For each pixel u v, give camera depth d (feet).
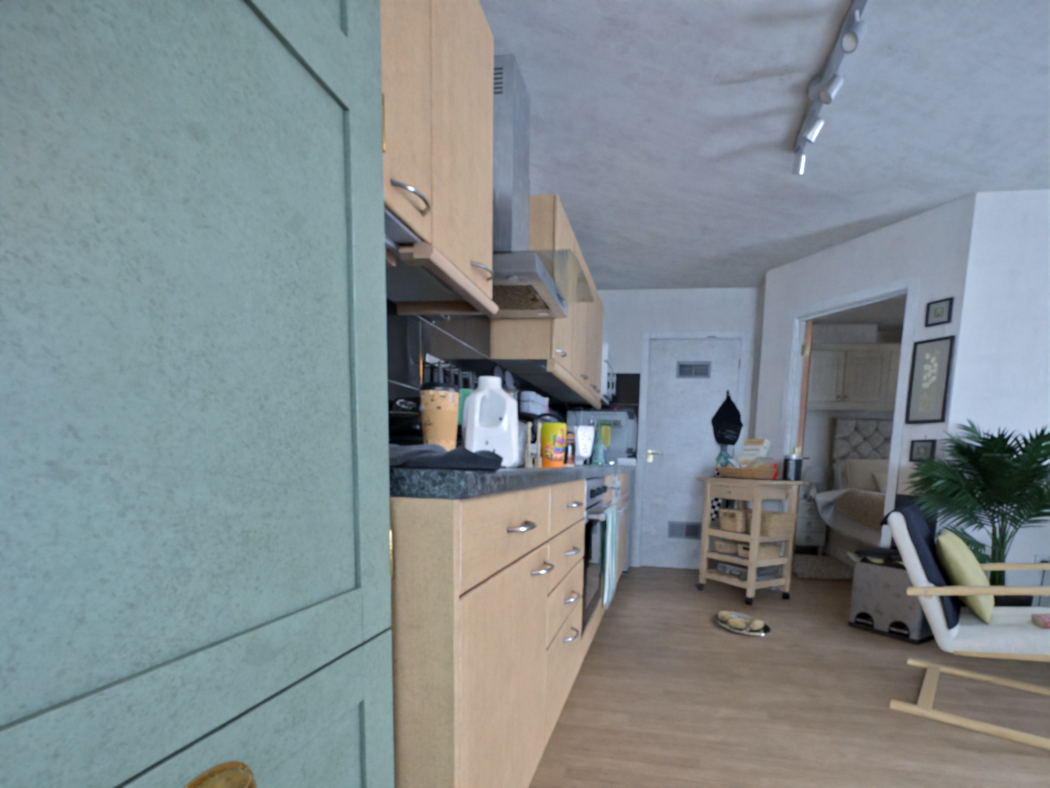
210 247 1.405
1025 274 9.302
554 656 4.965
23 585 1.032
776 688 7.468
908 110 7.221
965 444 9.450
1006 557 9.918
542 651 4.440
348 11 1.880
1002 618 6.981
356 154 1.968
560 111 7.473
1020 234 9.238
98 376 1.147
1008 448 8.749
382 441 2.248
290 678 1.759
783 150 8.222
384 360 2.231
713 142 8.076
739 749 5.825
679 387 15.166
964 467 9.227
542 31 6.090
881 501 14.270
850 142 7.967
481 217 4.918
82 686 1.147
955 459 9.843
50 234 1.046
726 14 5.781
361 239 2.026
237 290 1.498
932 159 8.332
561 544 5.025
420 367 6.071
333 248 1.905
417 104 3.642
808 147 8.124
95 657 1.170
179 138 1.303
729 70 6.597
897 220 10.390
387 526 2.324
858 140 7.912
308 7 1.684
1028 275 9.296
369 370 2.124
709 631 9.941
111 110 1.146
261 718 1.639
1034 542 9.813
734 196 9.669
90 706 1.141
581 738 5.949
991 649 6.390
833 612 11.544
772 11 5.724
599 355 13.223
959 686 7.746
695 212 10.329
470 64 4.493
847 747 5.940
